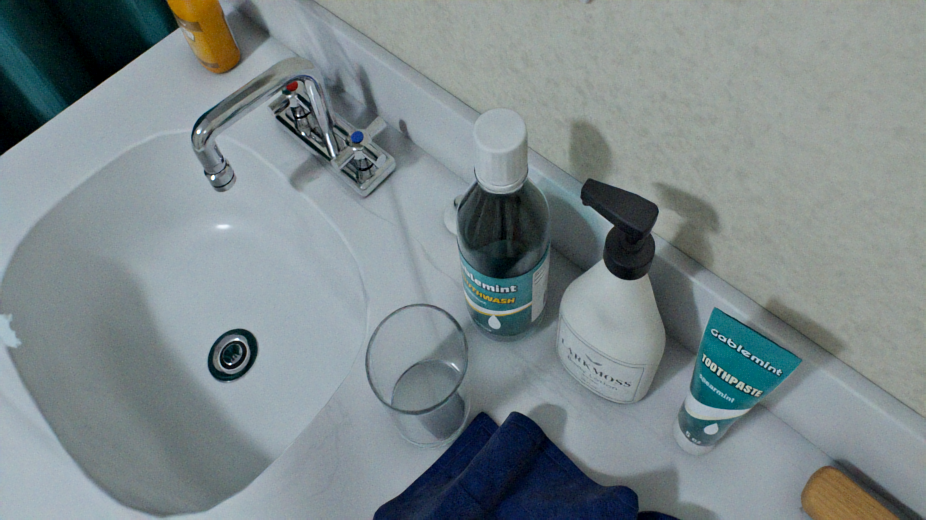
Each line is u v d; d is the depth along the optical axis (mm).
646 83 416
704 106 393
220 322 766
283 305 770
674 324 541
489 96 560
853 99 321
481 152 404
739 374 410
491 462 474
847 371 439
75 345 718
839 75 319
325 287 761
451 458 514
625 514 440
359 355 572
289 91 681
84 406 661
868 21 293
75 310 733
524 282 484
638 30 394
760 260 441
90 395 689
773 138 371
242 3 809
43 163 723
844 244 381
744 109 373
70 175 711
